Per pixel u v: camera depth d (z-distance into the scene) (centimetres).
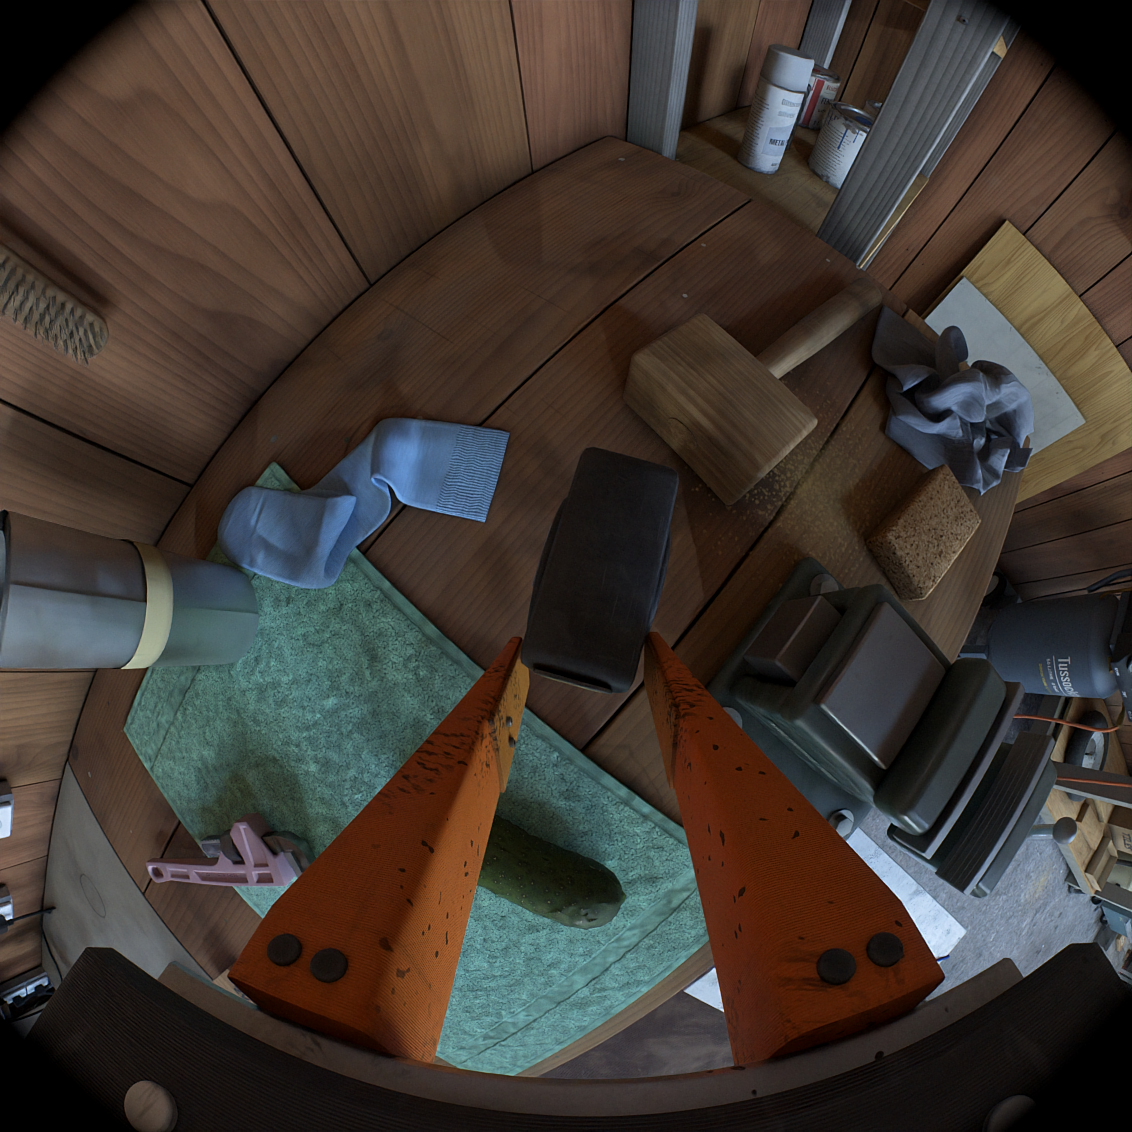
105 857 26.5
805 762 23.7
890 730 15.1
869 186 25.5
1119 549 55.3
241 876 24.3
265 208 20.0
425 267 33.9
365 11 10.5
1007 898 90.4
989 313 54.9
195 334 23.1
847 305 28.0
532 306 32.3
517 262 33.3
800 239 32.8
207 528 31.1
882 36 22.0
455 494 29.8
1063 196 21.6
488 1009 23.5
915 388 28.5
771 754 24.6
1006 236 39.1
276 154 17.0
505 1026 23.1
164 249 15.9
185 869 24.2
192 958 24.6
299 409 32.2
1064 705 102.5
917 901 35.8
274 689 28.3
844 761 15.9
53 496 18.5
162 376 22.8
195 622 22.2
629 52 25.8
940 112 13.0
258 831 24.5
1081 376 43.4
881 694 15.4
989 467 26.6
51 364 13.3
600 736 27.2
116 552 16.6
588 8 18.2
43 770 25.0
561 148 35.2
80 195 7.8
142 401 22.4
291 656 28.6
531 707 27.7
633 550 11.7
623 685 10.8
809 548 28.2
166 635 19.8
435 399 31.4
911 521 25.2
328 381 32.4
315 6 8.1
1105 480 51.8
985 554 27.2
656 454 29.8
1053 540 79.0
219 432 31.6
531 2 15.6
